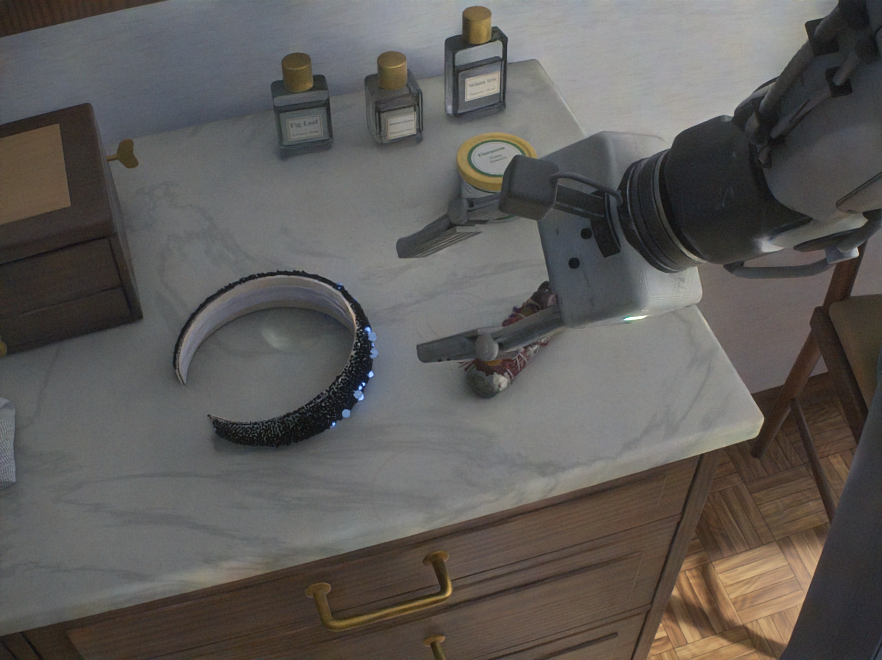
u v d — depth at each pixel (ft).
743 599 5.404
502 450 2.612
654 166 1.785
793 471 5.919
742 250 1.700
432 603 2.680
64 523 2.474
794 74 1.226
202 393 2.731
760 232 1.654
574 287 1.905
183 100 3.450
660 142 1.939
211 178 3.277
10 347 2.787
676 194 1.710
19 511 2.494
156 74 3.343
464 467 2.580
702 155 1.671
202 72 3.394
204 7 3.220
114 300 2.794
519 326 2.088
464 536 2.736
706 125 1.716
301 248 3.071
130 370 2.782
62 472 2.570
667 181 1.723
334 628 2.635
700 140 1.699
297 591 2.694
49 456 2.601
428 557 2.750
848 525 0.837
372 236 3.100
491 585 3.026
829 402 6.235
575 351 2.814
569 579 3.126
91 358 2.809
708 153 1.662
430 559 2.753
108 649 2.645
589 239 1.873
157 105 3.431
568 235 1.907
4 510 2.495
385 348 2.826
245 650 2.887
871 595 0.775
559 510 2.787
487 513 2.575
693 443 2.637
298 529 2.469
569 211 1.790
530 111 3.479
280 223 3.141
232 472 2.573
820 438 6.065
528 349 2.743
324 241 3.089
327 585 2.703
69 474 2.567
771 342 5.631
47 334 2.797
